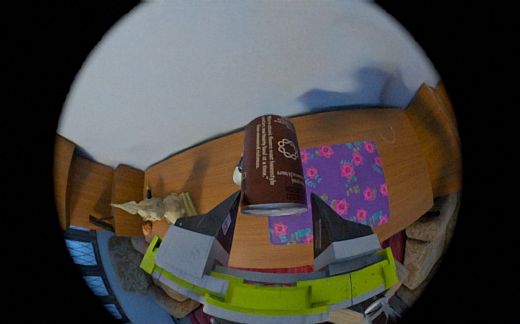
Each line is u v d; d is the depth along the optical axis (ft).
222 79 0.763
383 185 0.742
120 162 1.458
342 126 1.000
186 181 1.363
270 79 0.819
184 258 0.172
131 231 1.381
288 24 0.367
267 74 0.771
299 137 1.101
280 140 0.429
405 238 1.424
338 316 0.535
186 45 0.414
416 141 0.625
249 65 0.680
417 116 0.598
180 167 1.459
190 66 0.580
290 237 0.900
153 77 0.530
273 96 1.003
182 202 1.100
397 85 0.549
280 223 0.954
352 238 0.187
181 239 0.206
